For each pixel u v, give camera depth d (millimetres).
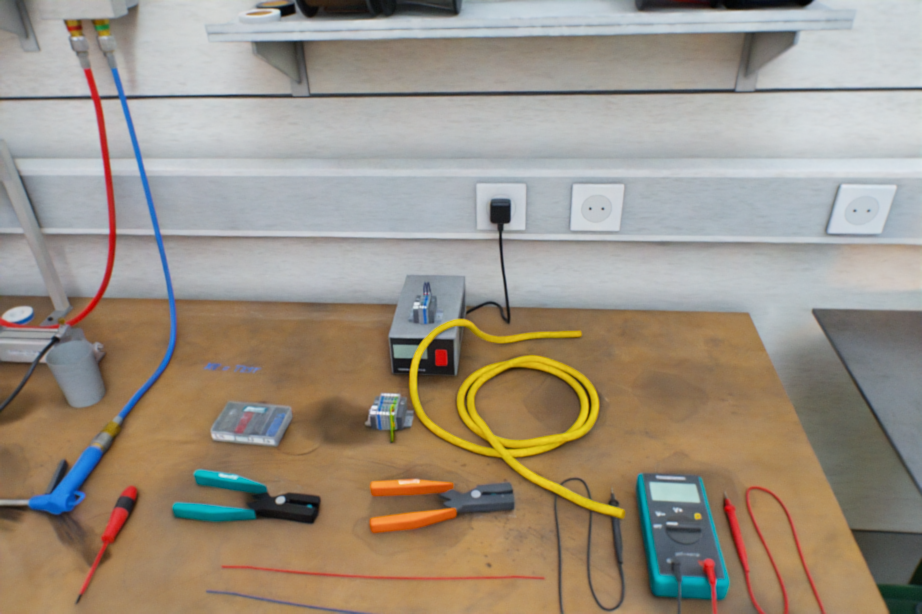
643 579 842
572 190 1170
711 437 1037
